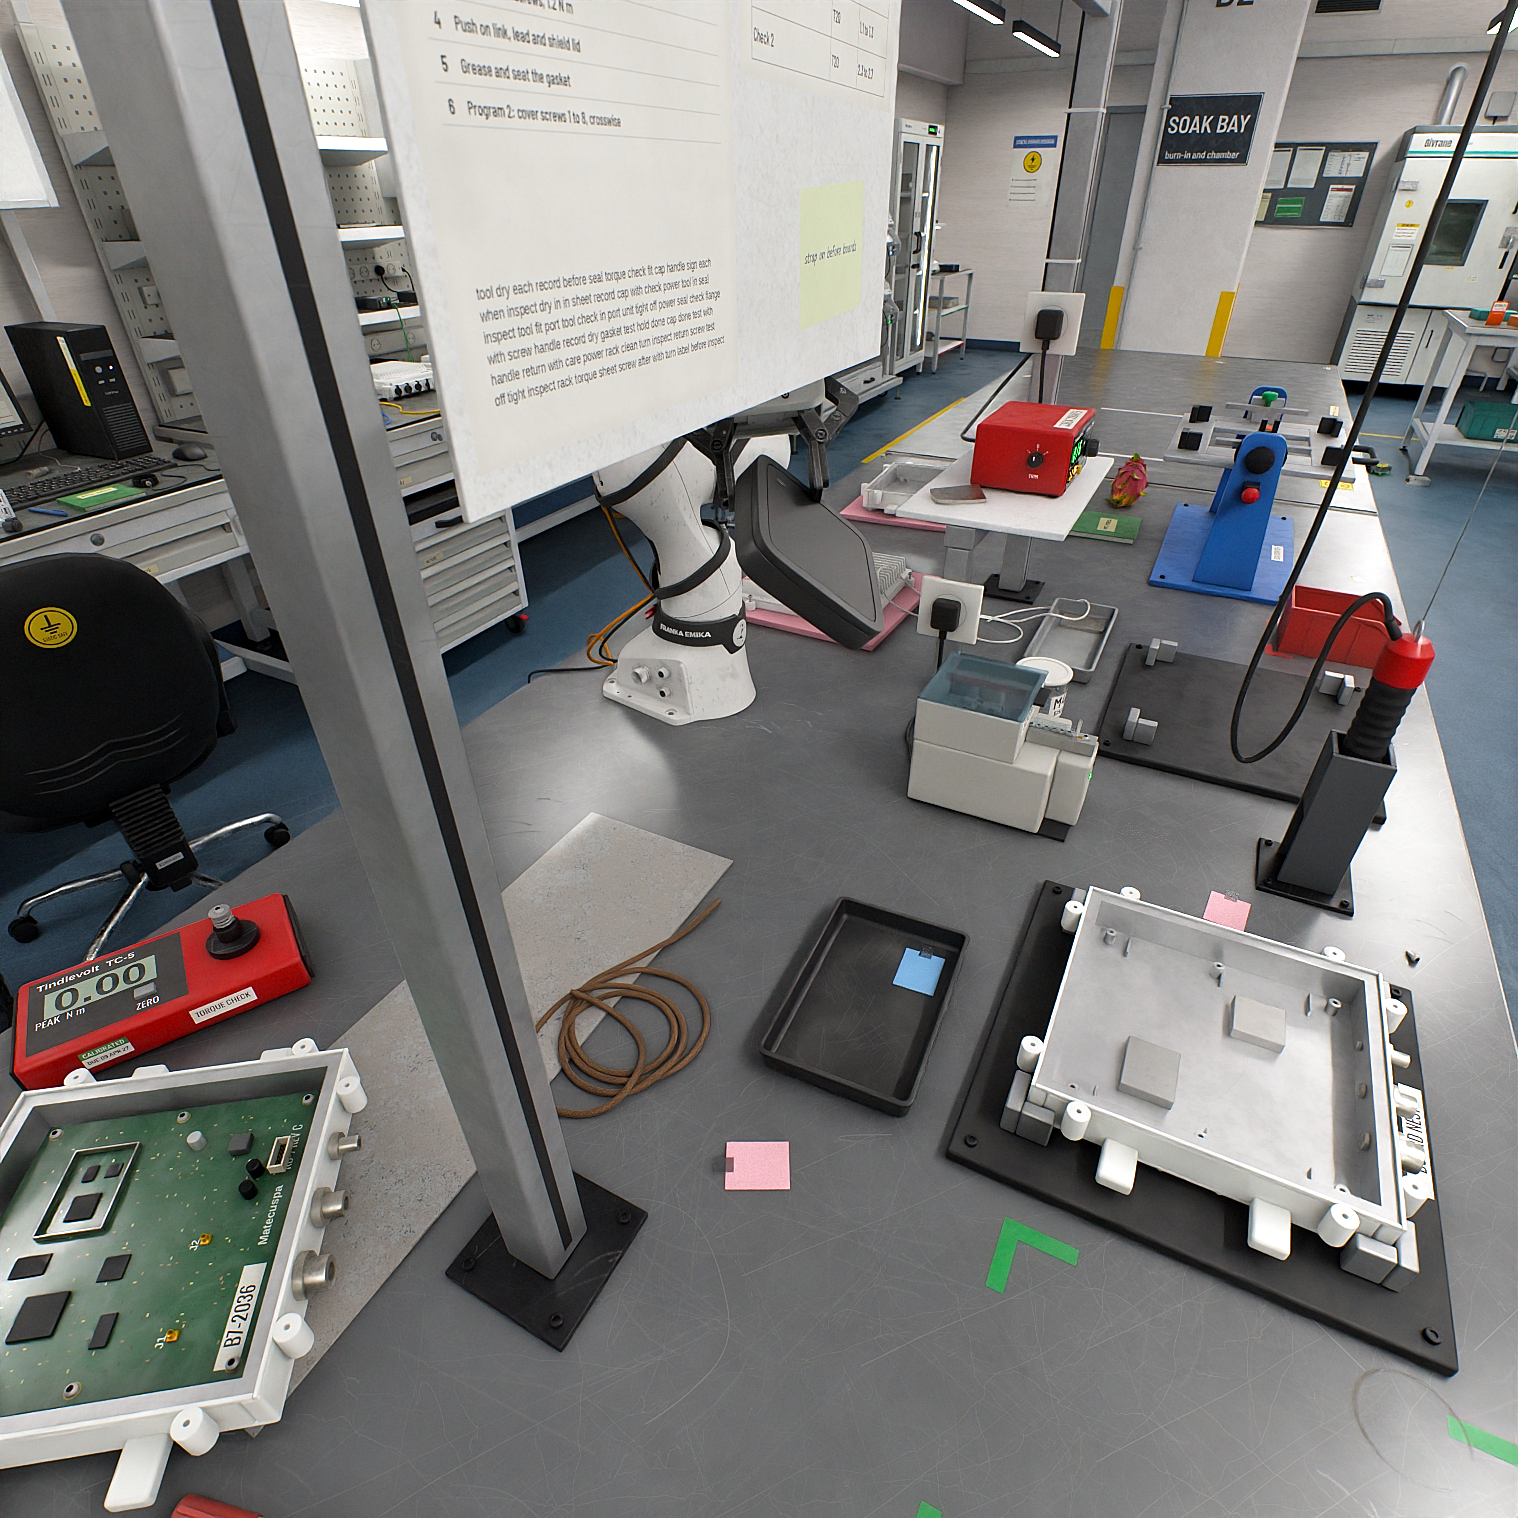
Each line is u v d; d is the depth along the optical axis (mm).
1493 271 6201
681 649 1126
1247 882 884
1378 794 785
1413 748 1090
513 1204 514
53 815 1573
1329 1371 514
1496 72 6378
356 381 269
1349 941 812
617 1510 464
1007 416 1172
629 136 352
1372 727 767
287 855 936
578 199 336
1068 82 7654
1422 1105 651
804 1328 541
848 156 528
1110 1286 559
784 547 609
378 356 3433
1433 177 6097
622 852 930
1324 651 769
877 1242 585
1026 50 7675
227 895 883
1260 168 3307
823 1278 566
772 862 919
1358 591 1515
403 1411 504
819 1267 572
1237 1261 559
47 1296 525
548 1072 699
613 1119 666
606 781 1048
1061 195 1178
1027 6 7508
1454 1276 558
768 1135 653
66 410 2360
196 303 239
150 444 2424
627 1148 646
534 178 314
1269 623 785
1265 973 741
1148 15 7163
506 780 1051
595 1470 479
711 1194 615
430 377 3111
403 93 260
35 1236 554
